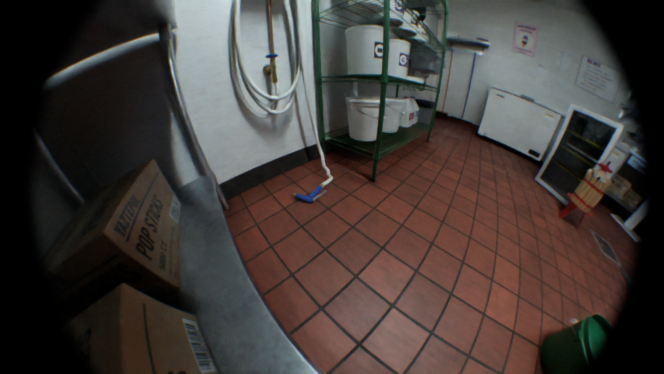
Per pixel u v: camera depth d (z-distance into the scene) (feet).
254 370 0.397
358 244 1.822
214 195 1.478
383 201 2.426
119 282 0.307
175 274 0.679
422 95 7.186
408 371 0.702
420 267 1.514
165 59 0.791
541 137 3.350
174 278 0.645
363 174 3.060
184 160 1.694
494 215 2.006
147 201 0.694
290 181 2.909
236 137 2.184
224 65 1.499
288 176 3.051
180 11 0.650
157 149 1.321
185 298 0.611
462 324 0.922
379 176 2.999
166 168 1.513
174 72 0.946
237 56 1.422
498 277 1.191
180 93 1.123
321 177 2.996
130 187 0.534
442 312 1.073
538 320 0.582
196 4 0.721
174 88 1.036
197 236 1.027
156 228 0.701
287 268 1.565
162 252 0.658
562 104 2.567
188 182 1.856
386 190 2.647
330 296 1.329
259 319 0.622
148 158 1.253
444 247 1.680
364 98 2.762
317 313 1.190
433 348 0.819
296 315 1.163
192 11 0.751
